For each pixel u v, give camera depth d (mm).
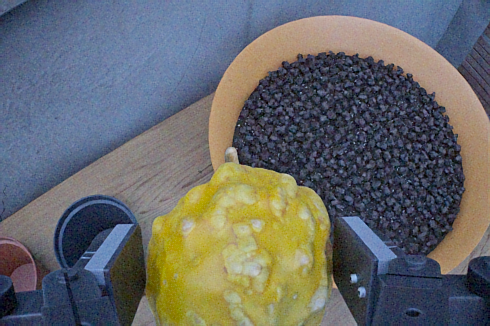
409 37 499
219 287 101
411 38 499
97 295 75
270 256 105
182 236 114
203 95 620
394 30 502
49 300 71
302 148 477
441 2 906
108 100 487
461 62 1127
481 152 449
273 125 487
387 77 517
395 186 462
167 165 527
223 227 110
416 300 61
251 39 575
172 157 532
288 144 478
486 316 76
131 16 400
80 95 446
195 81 577
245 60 470
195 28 482
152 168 524
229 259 103
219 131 430
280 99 503
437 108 514
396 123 487
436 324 53
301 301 108
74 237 432
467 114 473
